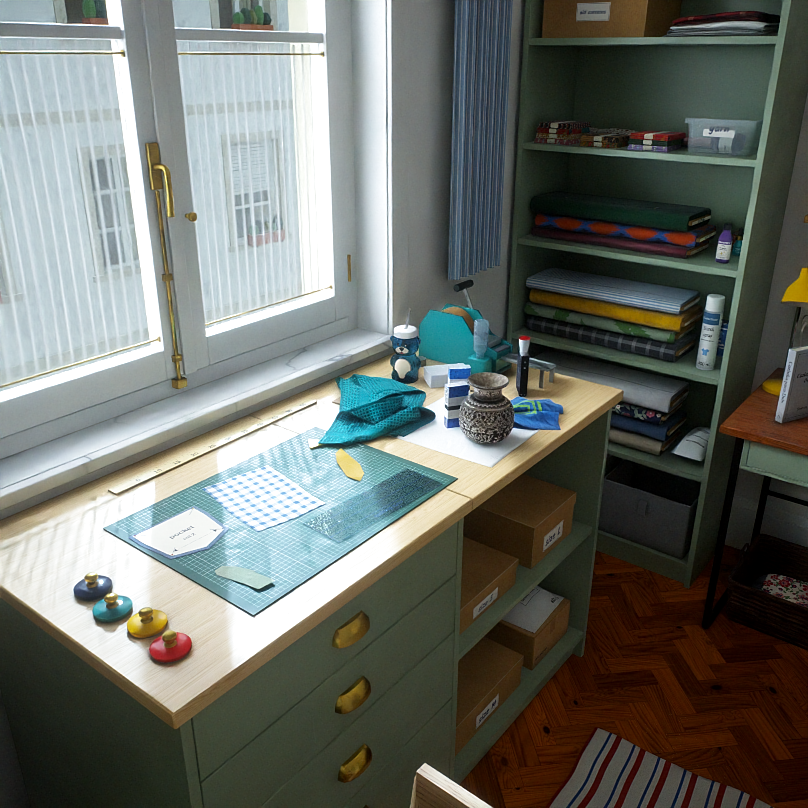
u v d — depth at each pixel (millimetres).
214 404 1943
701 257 2559
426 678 1710
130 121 1731
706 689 2386
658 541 2876
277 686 1300
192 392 2011
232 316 2088
